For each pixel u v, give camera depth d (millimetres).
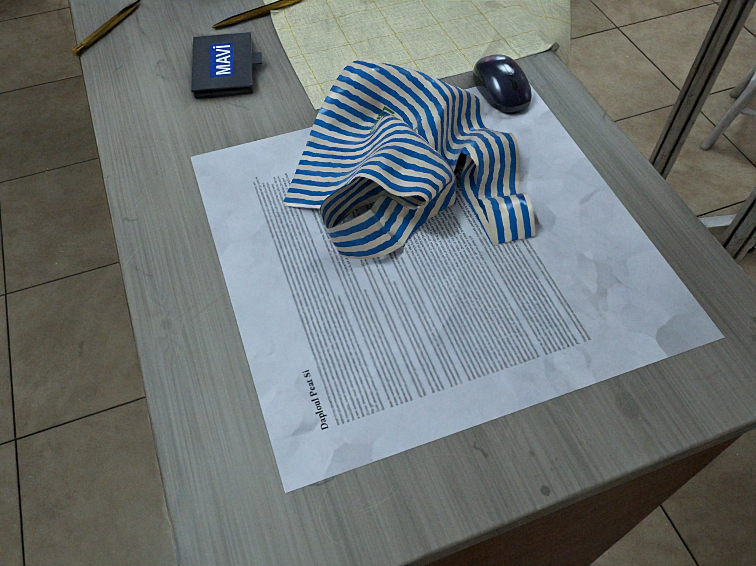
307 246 695
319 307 651
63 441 1570
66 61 2401
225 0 956
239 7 946
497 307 650
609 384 602
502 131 794
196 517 535
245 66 845
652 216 716
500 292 660
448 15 929
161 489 1503
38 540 1440
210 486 550
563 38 1001
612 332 633
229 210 724
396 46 890
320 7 942
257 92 838
